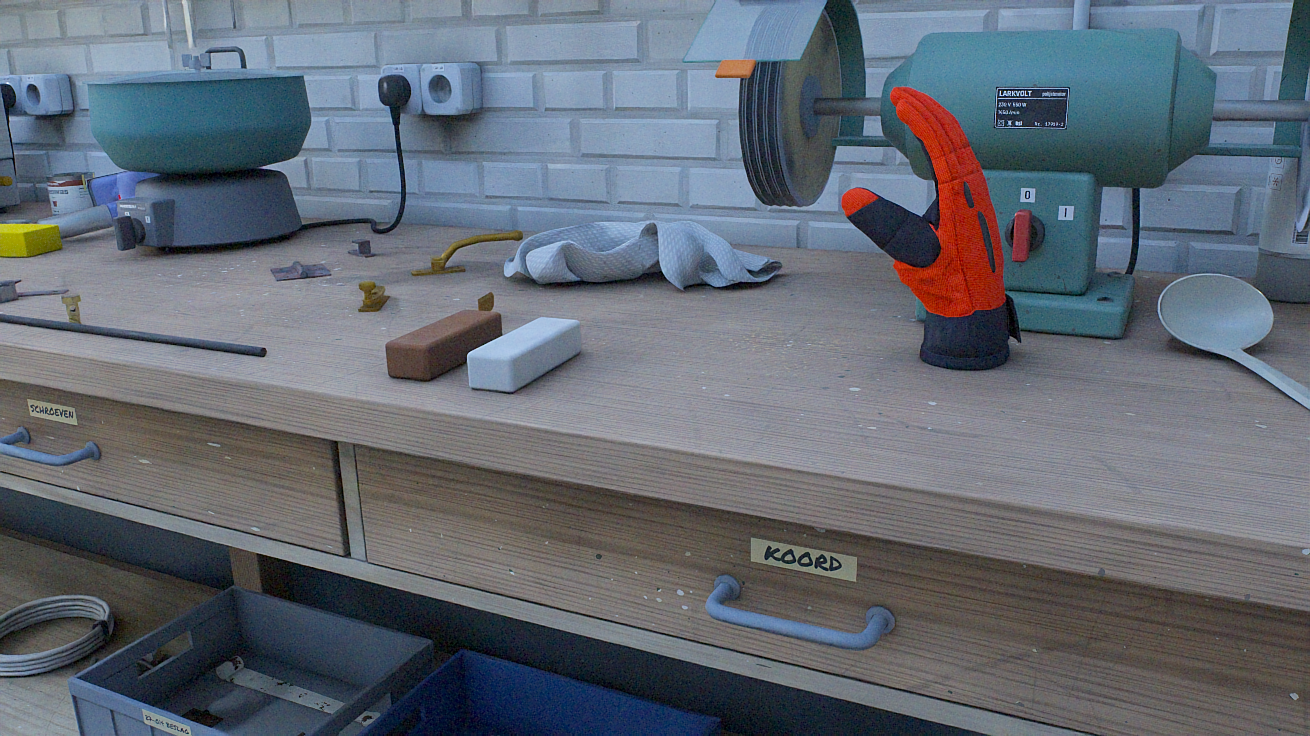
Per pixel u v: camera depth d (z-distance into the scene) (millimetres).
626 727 1404
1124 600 633
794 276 1193
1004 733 693
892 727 1495
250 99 1377
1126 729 653
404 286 1192
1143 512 583
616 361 888
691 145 1396
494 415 764
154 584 1966
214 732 1332
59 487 1097
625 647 1671
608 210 1481
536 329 876
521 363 816
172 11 1741
